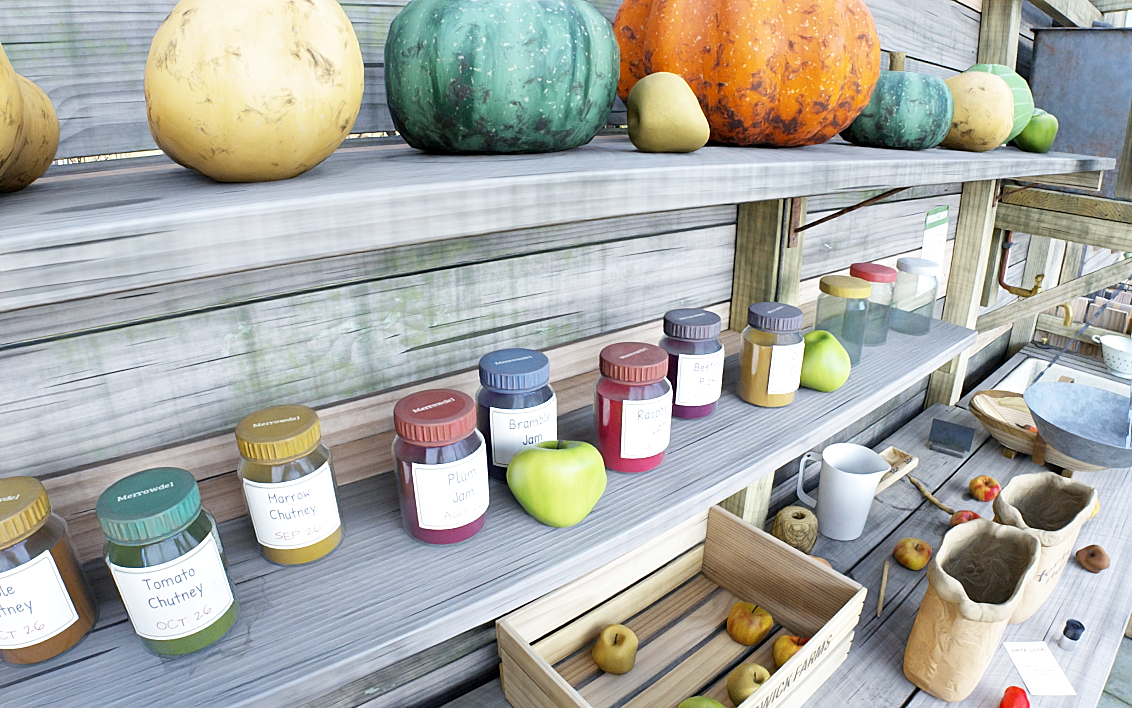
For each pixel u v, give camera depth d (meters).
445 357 0.663
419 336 0.638
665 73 0.389
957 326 0.956
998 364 2.083
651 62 0.485
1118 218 1.224
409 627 0.382
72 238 0.167
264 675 0.334
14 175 0.273
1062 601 0.865
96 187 0.287
